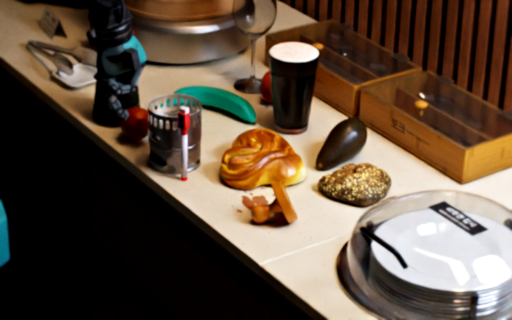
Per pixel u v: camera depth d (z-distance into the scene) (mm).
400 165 2316
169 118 2219
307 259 2046
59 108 2500
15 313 3064
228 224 2131
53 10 2901
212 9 2626
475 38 2495
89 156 2499
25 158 2770
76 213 2619
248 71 2641
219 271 2194
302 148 2362
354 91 2438
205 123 2439
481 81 2493
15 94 2727
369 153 2352
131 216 2416
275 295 2086
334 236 2106
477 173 2267
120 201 2439
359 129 2297
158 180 2250
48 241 2779
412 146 2343
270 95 2484
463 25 2494
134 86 2208
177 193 2213
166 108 2305
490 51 2468
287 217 2107
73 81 2572
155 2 2605
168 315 2431
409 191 2237
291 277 2001
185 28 2604
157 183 2243
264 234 2107
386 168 2305
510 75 2422
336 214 2166
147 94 2539
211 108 2493
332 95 2497
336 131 2297
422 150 2323
